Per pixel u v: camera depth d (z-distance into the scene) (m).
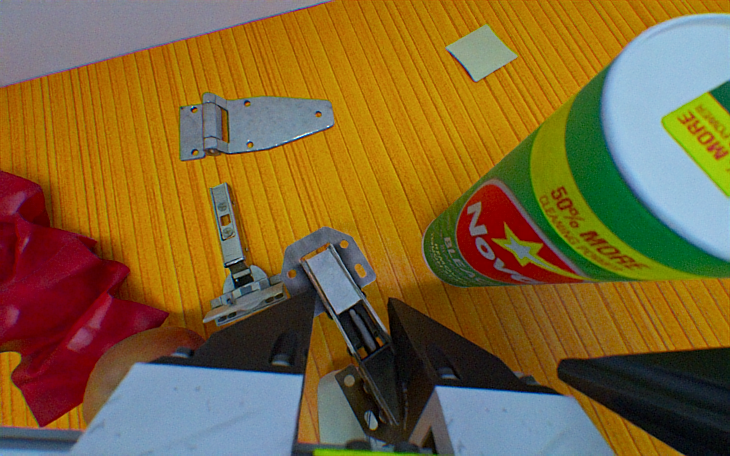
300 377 0.072
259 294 0.202
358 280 0.150
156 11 0.256
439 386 0.075
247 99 0.265
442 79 0.275
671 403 0.064
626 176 0.060
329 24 0.291
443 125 0.263
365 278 0.151
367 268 0.152
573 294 0.226
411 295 0.226
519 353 0.216
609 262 0.079
